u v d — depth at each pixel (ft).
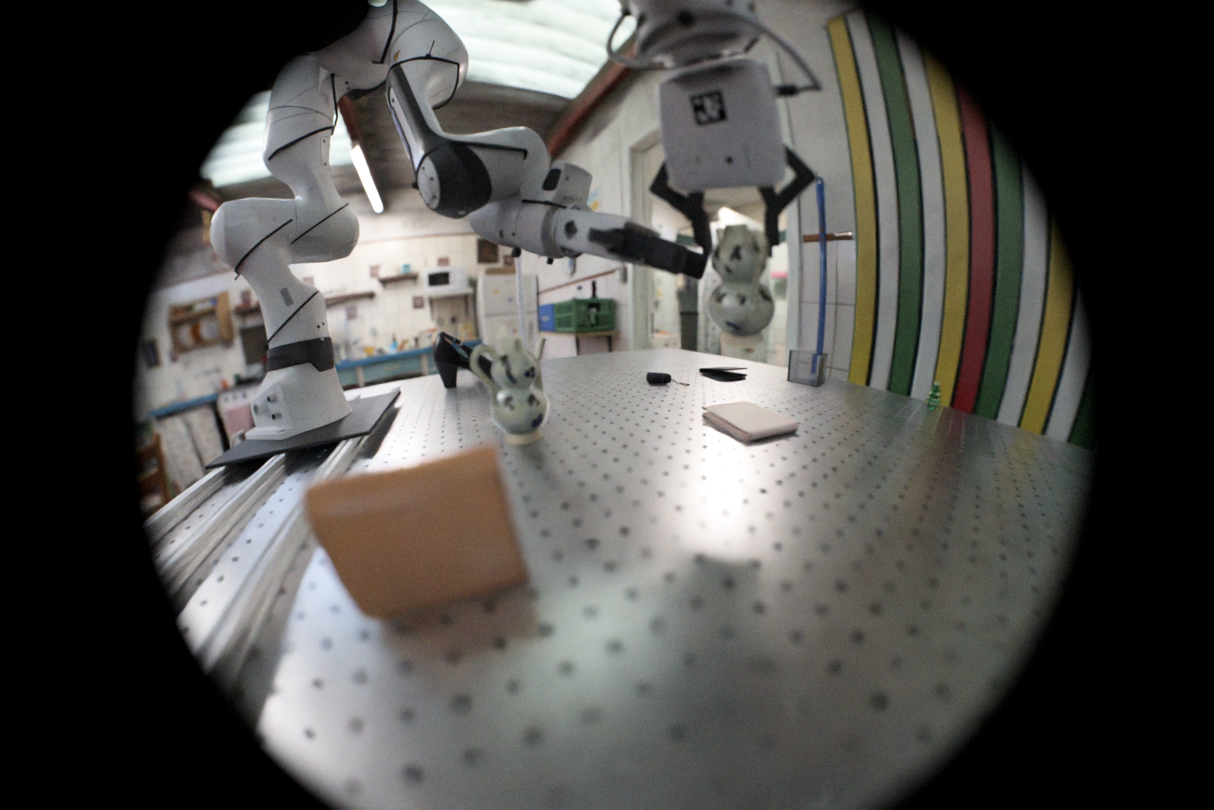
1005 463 0.693
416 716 0.246
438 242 8.762
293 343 1.001
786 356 3.087
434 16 0.544
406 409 1.718
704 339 9.645
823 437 1.122
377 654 0.320
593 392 1.925
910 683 0.228
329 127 0.765
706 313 9.386
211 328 4.505
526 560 0.579
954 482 0.665
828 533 0.588
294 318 0.983
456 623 0.413
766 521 0.665
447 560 0.420
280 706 0.181
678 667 0.352
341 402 1.309
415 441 1.202
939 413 1.345
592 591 0.505
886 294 1.979
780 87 0.418
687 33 0.330
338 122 3.342
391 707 0.248
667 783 0.197
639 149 4.337
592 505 0.775
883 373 2.177
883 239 1.842
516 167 0.930
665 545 0.620
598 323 5.706
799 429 1.219
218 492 0.634
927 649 0.262
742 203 8.868
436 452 1.092
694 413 1.472
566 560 0.584
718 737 0.244
